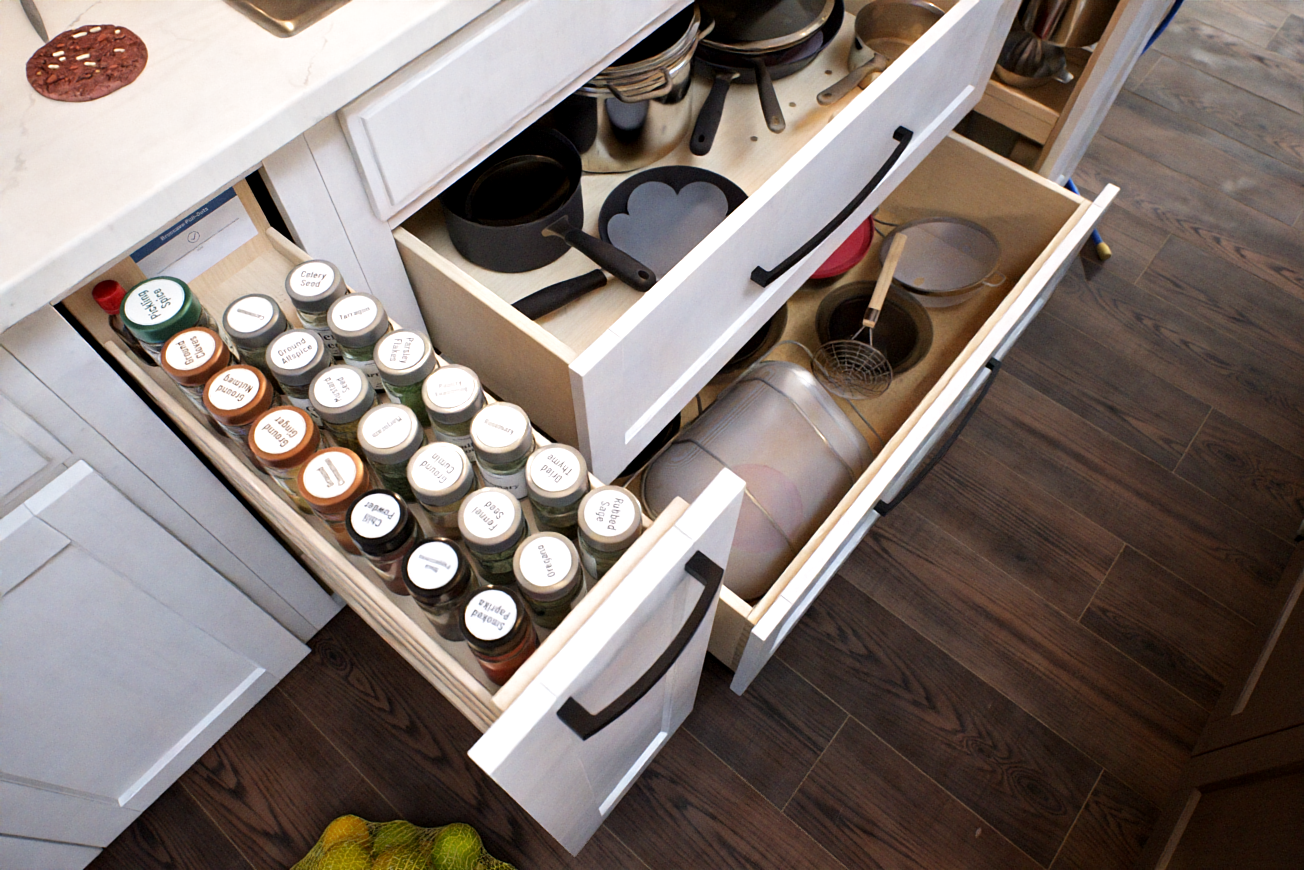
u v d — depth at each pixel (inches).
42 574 31.08
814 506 47.24
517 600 21.69
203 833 49.21
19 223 24.00
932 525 58.69
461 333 39.26
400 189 33.51
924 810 49.85
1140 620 55.43
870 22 51.50
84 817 41.29
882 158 46.17
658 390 39.68
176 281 27.05
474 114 34.32
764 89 46.46
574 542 26.93
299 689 53.21
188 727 44.56
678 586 25.26
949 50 43.26
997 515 59.07
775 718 52.39
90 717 37.87
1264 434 62.25
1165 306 67.98
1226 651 54.45
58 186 24.70
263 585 43.29
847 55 52.56
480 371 41.21
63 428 28.78
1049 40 52.83
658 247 44.00
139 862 48.47
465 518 23.63
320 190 31.50
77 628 34.06
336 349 29.57
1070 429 62.44
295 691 53.15
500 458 24.93
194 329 26.22
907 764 51.09
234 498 37.68
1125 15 47.02
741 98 50.64
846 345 53.00
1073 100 53.30
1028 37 56.36
